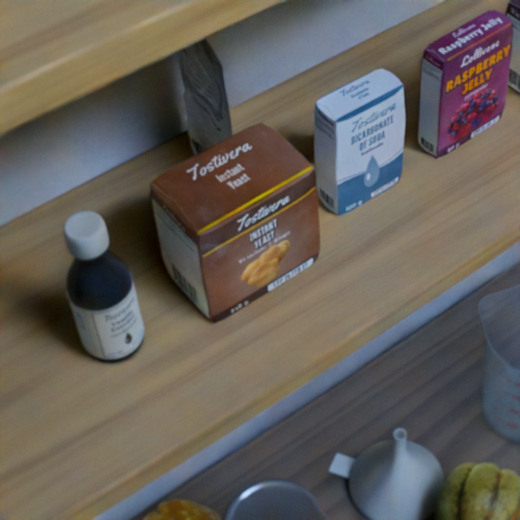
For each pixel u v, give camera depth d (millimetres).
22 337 671
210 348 669
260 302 696
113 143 774
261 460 1115
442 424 1149
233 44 800
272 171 661
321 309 693
